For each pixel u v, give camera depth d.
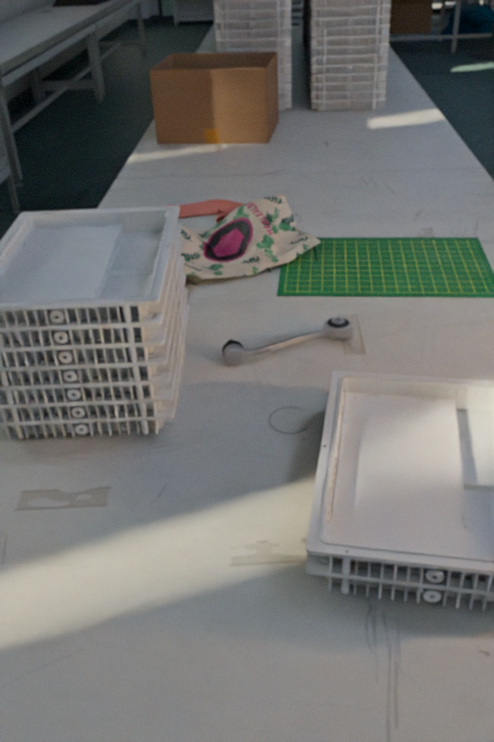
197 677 0.718
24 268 1.084
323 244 1.627
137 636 0.762
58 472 0.996
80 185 4.355
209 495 0.943
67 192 4.253
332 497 0.858
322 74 2.633
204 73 2.274
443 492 0.858
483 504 0.858
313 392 1.134
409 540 0.795
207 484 0.961
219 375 1.188
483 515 0.843
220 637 0.756
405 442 0.941
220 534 0.883
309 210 1.824
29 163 4.804
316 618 0.771
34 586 0.826
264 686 0.706
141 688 0.710
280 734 0.664
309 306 1.381
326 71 2.637
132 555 0.860
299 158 2.210
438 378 1.026
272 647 0.743
